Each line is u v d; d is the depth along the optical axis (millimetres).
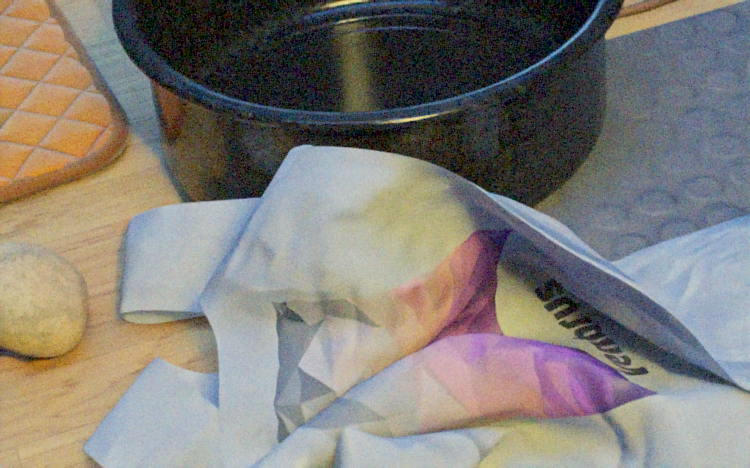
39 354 881
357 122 859
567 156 930
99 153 987
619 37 1038
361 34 1054
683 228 923
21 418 868
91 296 924
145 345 897
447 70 1025
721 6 1060
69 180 981
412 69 1028
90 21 1091
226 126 896
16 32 1067
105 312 915
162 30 993
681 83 1005
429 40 1046
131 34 921
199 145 918
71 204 975
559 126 916
